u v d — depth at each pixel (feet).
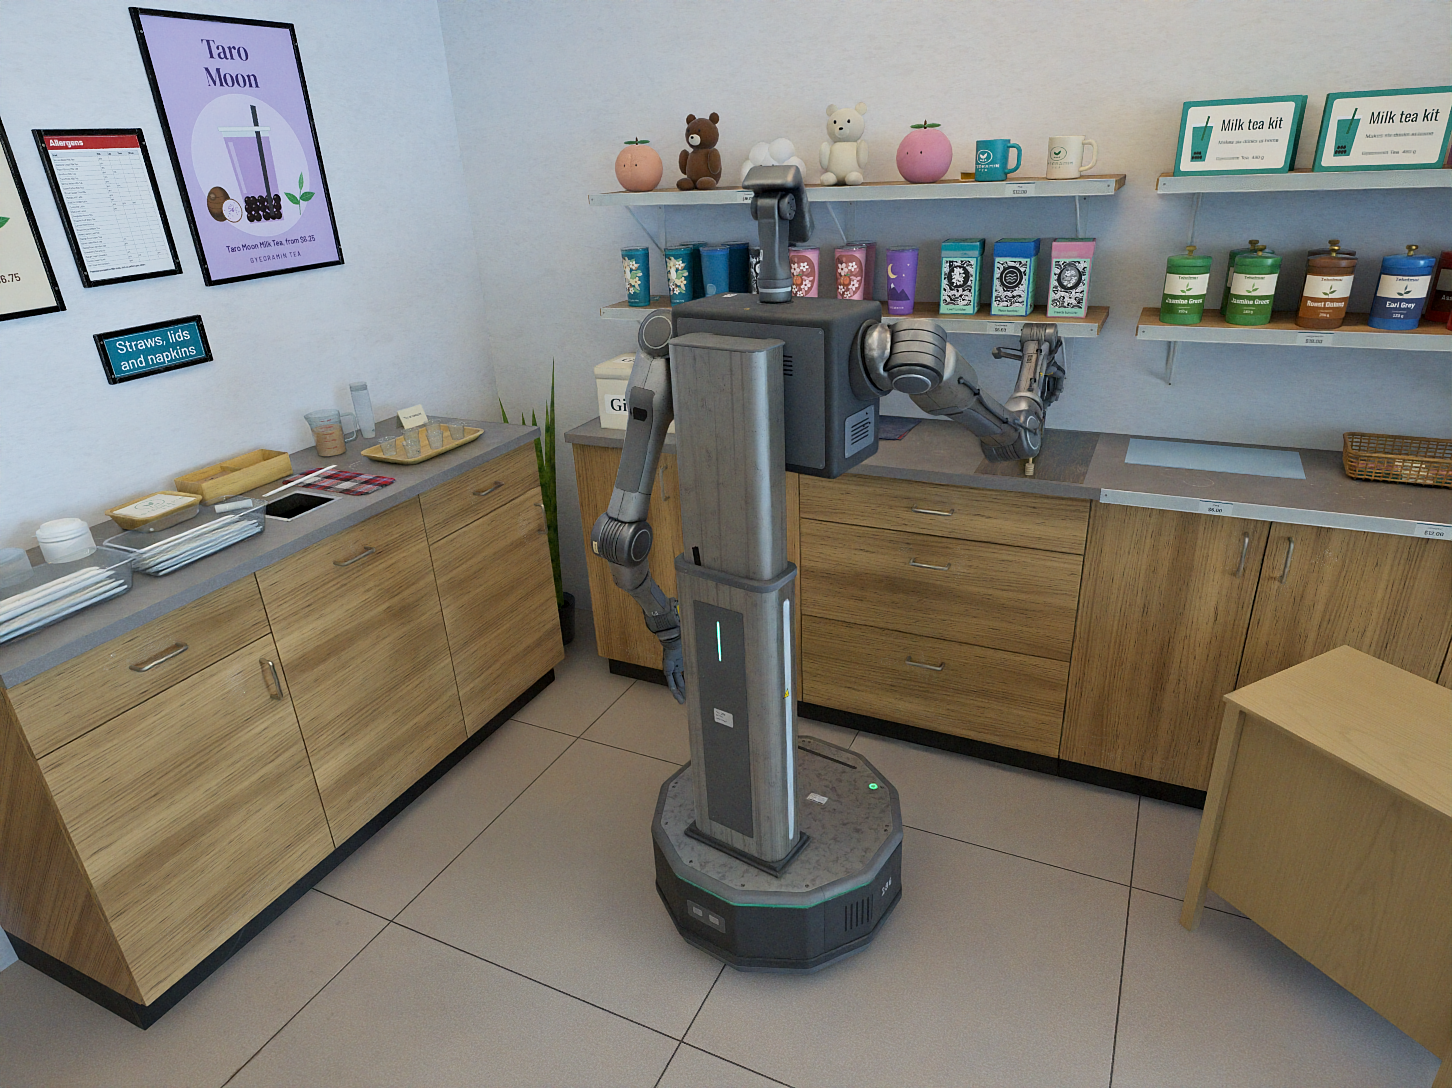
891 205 8.204
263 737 6.681
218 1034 6.304
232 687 6.389
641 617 9.613
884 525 7.935
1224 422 7.714
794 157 7.920
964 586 7.830
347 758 7.446
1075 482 7.046
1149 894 7.046
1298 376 7.345
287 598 6.699
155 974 6.166
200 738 6.221
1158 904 6.952
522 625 9.335
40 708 5.269
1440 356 6.889
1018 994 6.288
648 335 5.971
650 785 8.544
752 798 6.151
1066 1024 6.060
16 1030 6.413
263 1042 6.229
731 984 6.476
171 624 5.917
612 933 6.950
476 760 9.029
